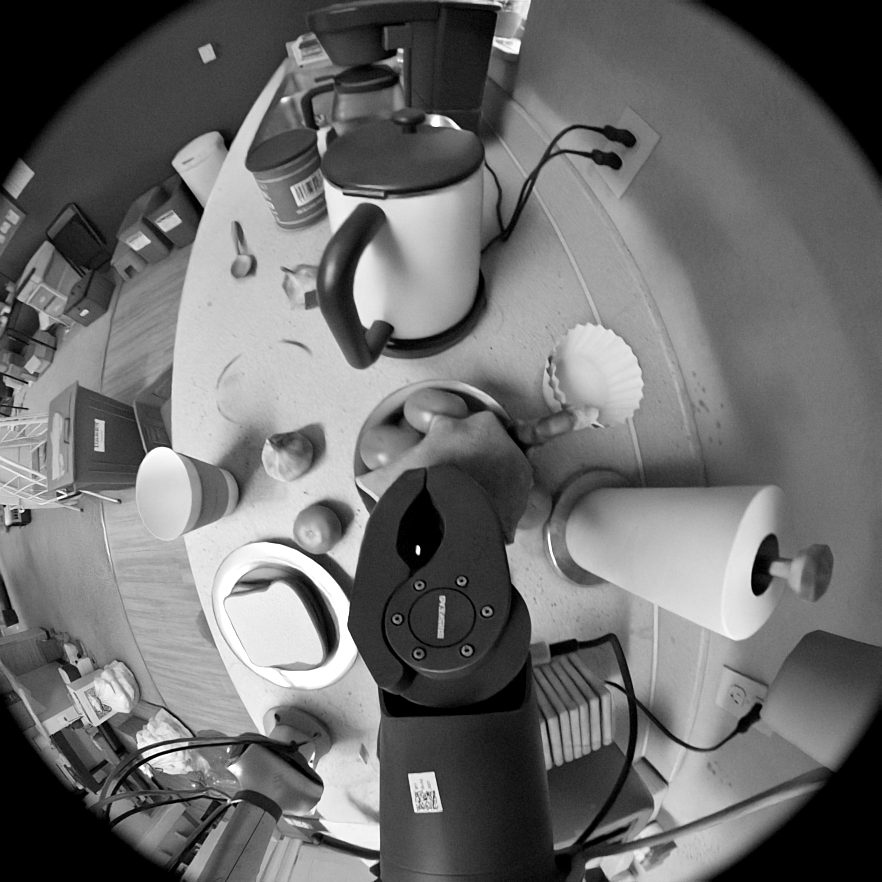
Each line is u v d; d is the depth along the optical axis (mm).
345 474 339
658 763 248
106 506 1107
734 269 165
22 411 1057
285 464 298
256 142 410
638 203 244
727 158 107
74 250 819
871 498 64
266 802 129
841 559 87
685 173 161
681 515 168
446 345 344
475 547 124
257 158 242
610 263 316
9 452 482
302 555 309
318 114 557
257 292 361
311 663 276
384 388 353
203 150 805
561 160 311
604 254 320
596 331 307
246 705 286
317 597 309
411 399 251
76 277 1035
